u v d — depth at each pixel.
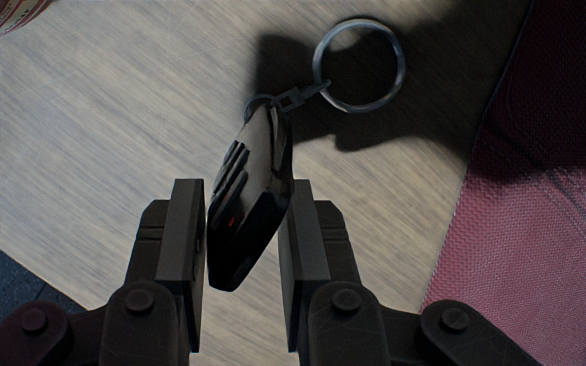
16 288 1.077
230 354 0.192
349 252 0.098
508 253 0.181
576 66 0.150
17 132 0.143
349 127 0.156
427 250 0.181
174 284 0.082
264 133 0.109
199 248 0.102
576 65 0.150
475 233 0.174
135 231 0.163
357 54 0.146
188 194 0.104
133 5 0.132
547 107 0.156
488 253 0.179
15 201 0.153
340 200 0.167
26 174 0.149
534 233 0.179
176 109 0.147
